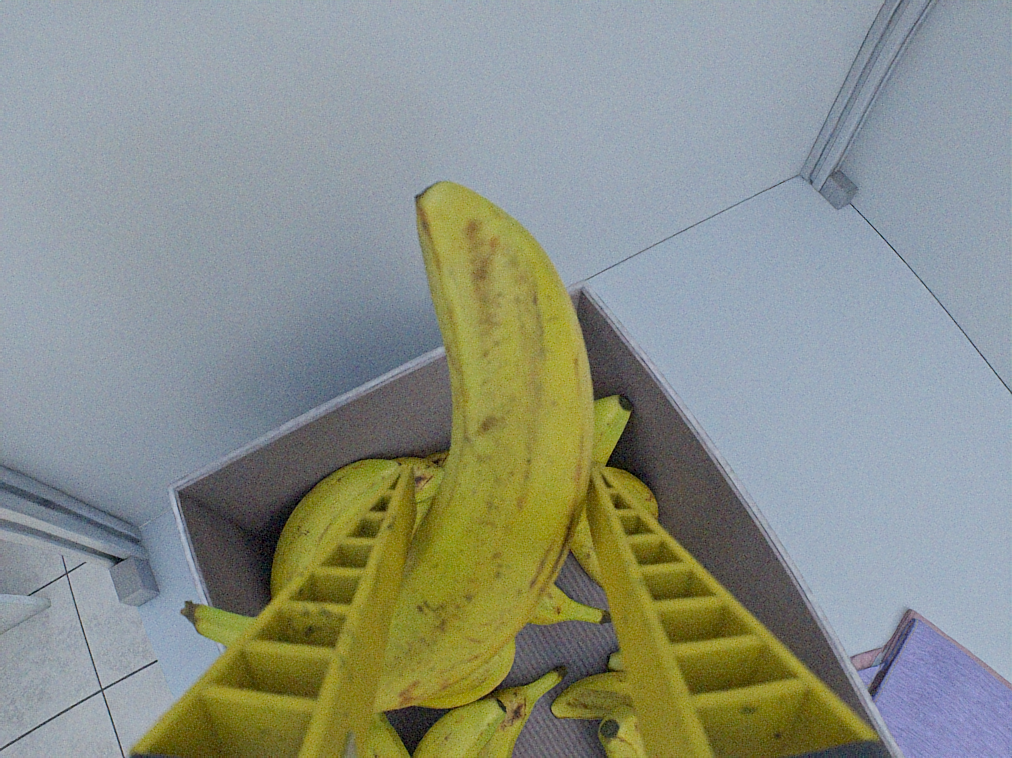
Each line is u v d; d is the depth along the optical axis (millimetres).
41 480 289
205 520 291
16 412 240
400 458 377
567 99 308
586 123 335
